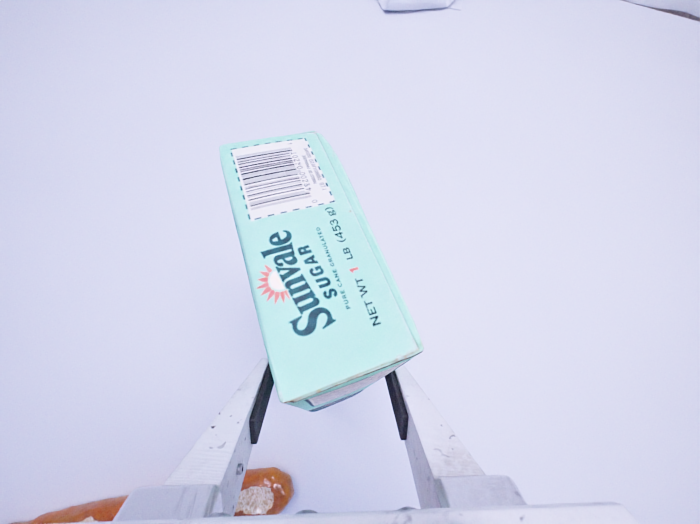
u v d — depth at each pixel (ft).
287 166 0.339
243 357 0.923
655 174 1.172
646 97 1.289
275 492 0.753
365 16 1.383
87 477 0.818
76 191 1.073
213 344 0.931
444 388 0.914
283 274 0.272
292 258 0.280
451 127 1.209
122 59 1.261
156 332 0.937
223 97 1.218
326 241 0.294
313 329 0.252
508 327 0.976
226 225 1.052
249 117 1.193
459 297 1.000
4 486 0.806
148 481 0.820
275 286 0.266
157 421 0.863
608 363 0.951
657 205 1.130
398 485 0.835
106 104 1.190
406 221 1.078
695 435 0.897
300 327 0.251
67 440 0.842
